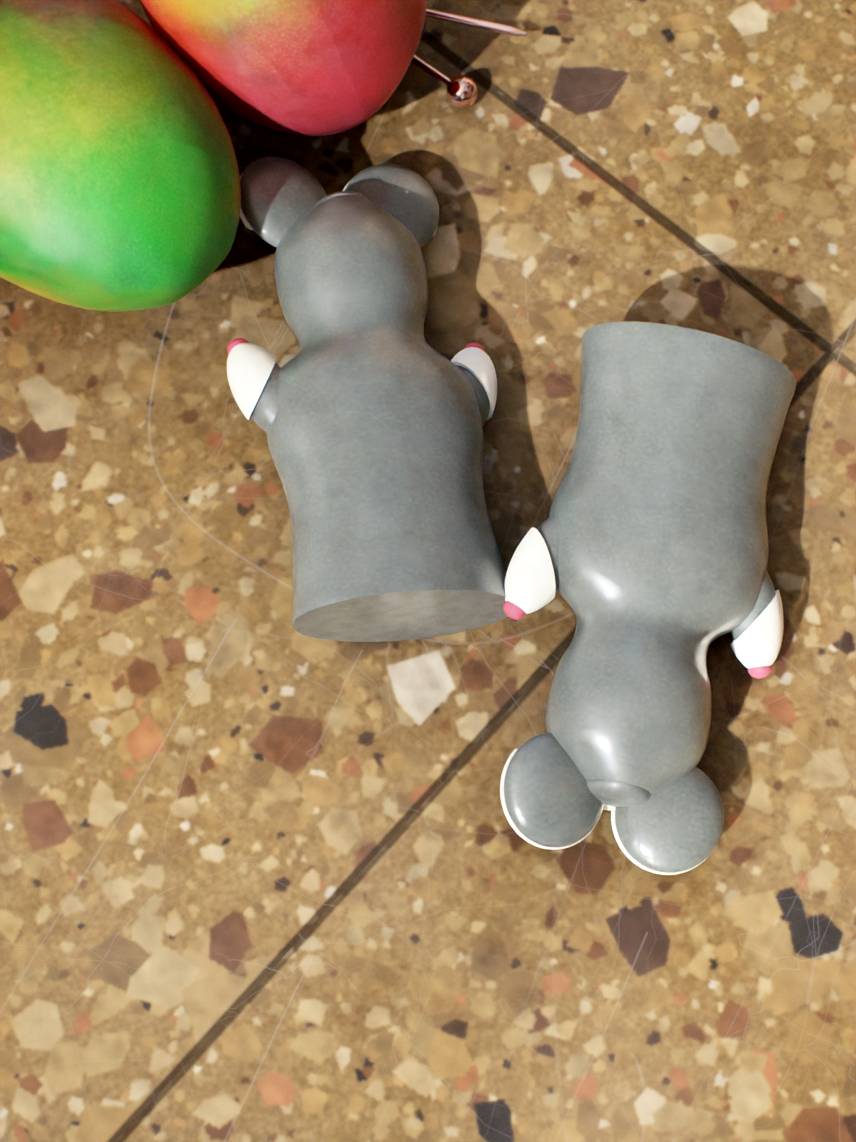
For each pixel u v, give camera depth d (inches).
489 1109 14.47
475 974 14.77
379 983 14.75
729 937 14.87
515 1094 14.50
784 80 17.20
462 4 17.41
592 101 17.12
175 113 14.60
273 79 14.87
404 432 14.86
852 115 17.09
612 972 14.78
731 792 15.22
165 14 14.78
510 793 14.32
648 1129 14.43
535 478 16.02
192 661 15.52
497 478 16.02
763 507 15.18
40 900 14.92
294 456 14.81
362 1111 14.46
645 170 16.91
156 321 16.43
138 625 15.60
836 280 16.60
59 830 15.09
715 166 16.93
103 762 15.26
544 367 16.33
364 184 16.23
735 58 17.26
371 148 16.96
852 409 16.23
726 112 17.09
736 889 14.99
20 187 14.22
